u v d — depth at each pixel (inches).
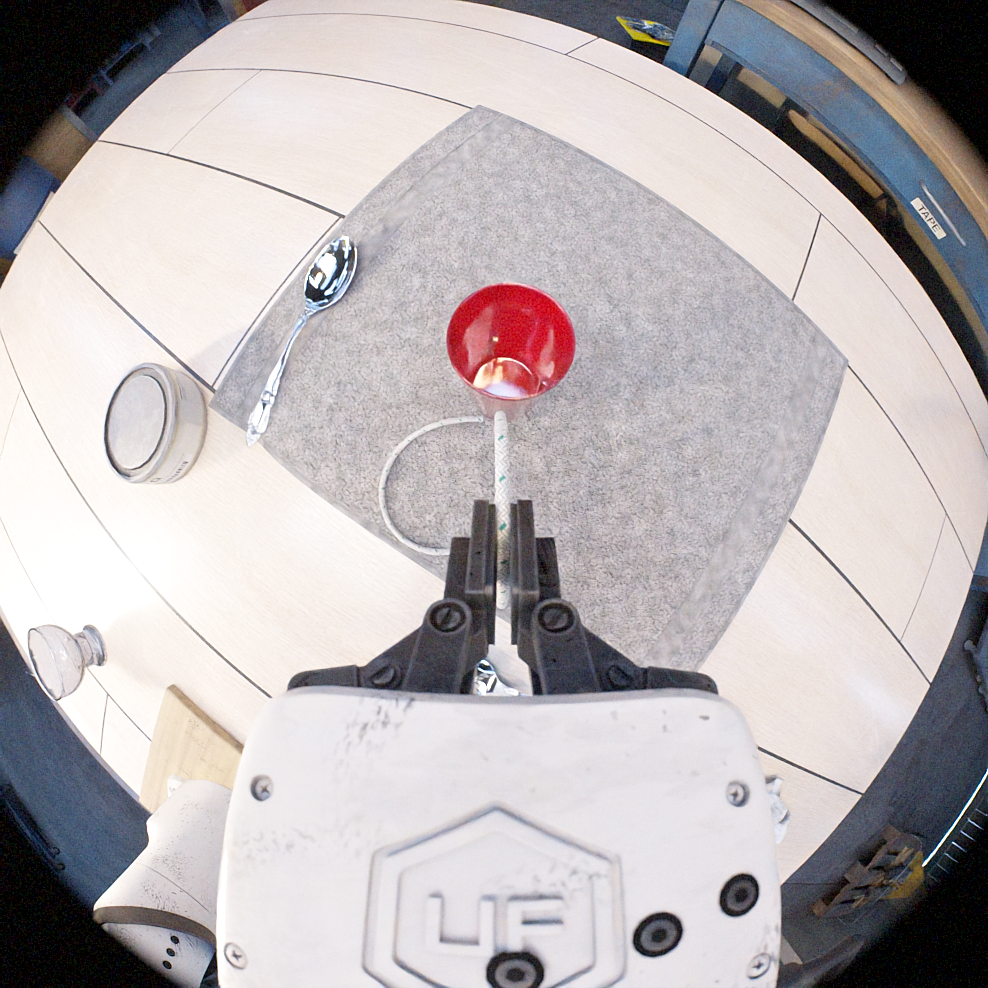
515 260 12.15
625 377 12.25
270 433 11.83
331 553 12.05
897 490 12.91
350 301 11.95
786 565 12.61
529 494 12.11
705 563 12.31
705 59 26.21
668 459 12.28
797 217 12.83
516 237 12.16
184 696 11.60
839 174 23.36
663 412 12.28
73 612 11.48
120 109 37.69
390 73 12.19
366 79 12.14
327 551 12.05
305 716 2.38
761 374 12.44
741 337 12.43
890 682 12.91
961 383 13.33
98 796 37.39
